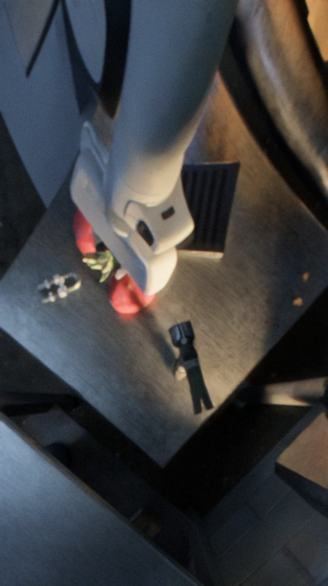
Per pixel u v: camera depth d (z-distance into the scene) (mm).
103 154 558
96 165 572
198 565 999
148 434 887
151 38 416
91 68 458
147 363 845
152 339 830
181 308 806
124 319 826
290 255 753
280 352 1347
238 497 1386
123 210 537
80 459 1244
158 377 850
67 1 459
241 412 1421
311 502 363
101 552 682
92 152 571
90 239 744
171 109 434
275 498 1123
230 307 793
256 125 1199
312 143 717
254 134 1203
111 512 663
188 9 400
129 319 825
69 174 763
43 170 1274
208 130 723
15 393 938
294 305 776
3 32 1228
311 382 570
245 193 736
